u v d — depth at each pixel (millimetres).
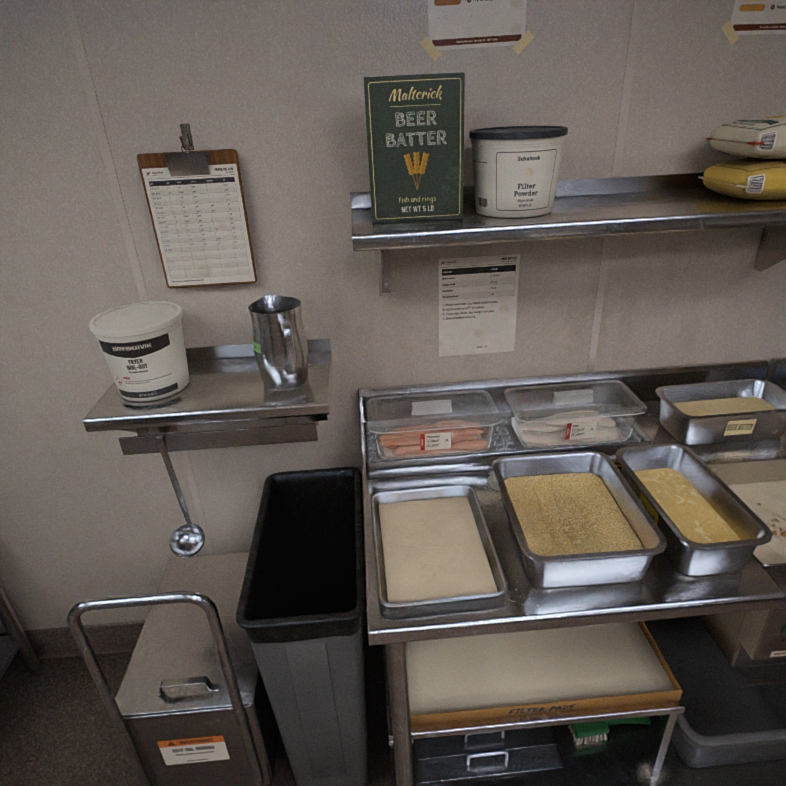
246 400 1337
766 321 1631
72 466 1690
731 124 1259
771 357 1687
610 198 1367
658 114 1354
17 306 1458
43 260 1410
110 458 1687
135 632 2015
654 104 1343
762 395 1535
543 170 1163
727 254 1529
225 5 1195
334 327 1546
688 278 1553
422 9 1223
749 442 1451
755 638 1126
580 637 1432
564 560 988
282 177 1360
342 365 1600
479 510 1229
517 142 1126
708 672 1656
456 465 1380
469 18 1236
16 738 1780
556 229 1163
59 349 1519
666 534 1098
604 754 1471
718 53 1303
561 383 1609
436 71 1280
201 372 1486
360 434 1710
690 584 1053
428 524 1224
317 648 1264
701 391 1531
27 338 1499
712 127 1376
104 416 1298
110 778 1662
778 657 1143
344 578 1857
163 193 1329
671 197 1344
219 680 1404
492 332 1584
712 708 1561
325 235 1430
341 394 1642
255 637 1232
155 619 1578
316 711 1381
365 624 2079
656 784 1403
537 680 1334
